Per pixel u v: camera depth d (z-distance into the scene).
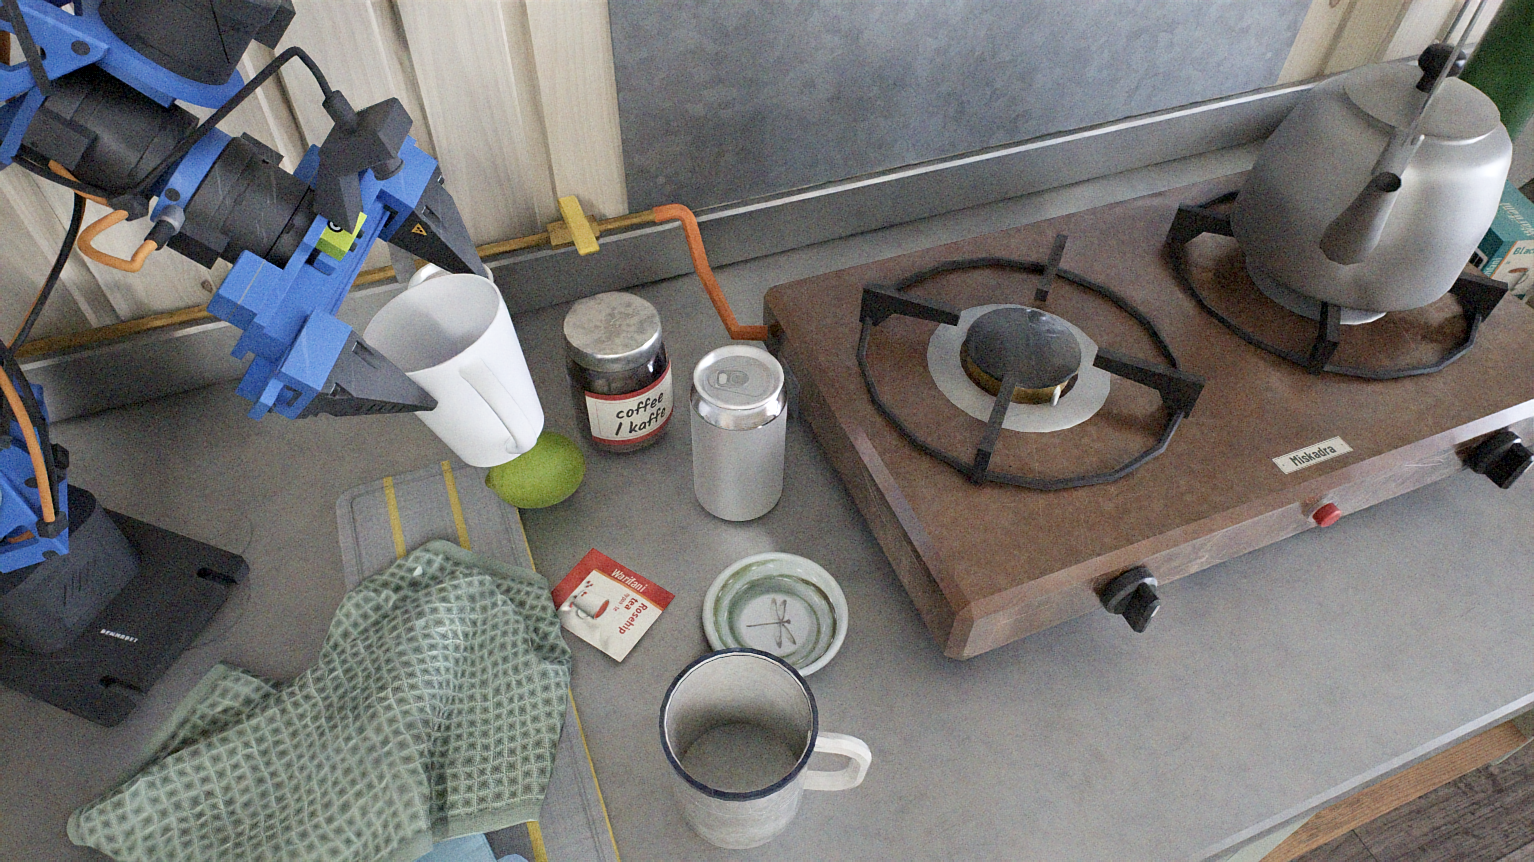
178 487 0.725
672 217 0.827
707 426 0.644
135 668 0.616
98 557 0.630
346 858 0.532
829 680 0.636
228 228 0.489
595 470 0.747
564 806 0.573
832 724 0.616
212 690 0.612
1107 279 0.796
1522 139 1.106
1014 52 0.882
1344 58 1.070
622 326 0.702
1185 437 0.682
